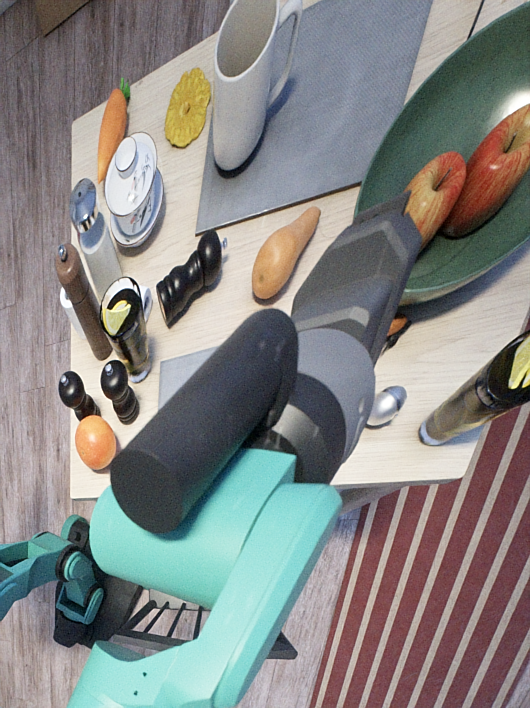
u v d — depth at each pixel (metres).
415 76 0.347
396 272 0.130
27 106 1.078
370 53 0.352
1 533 1.649
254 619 0.090
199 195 0.449
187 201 0.456
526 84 0.305
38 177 1.123
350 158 0.379
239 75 0.338
